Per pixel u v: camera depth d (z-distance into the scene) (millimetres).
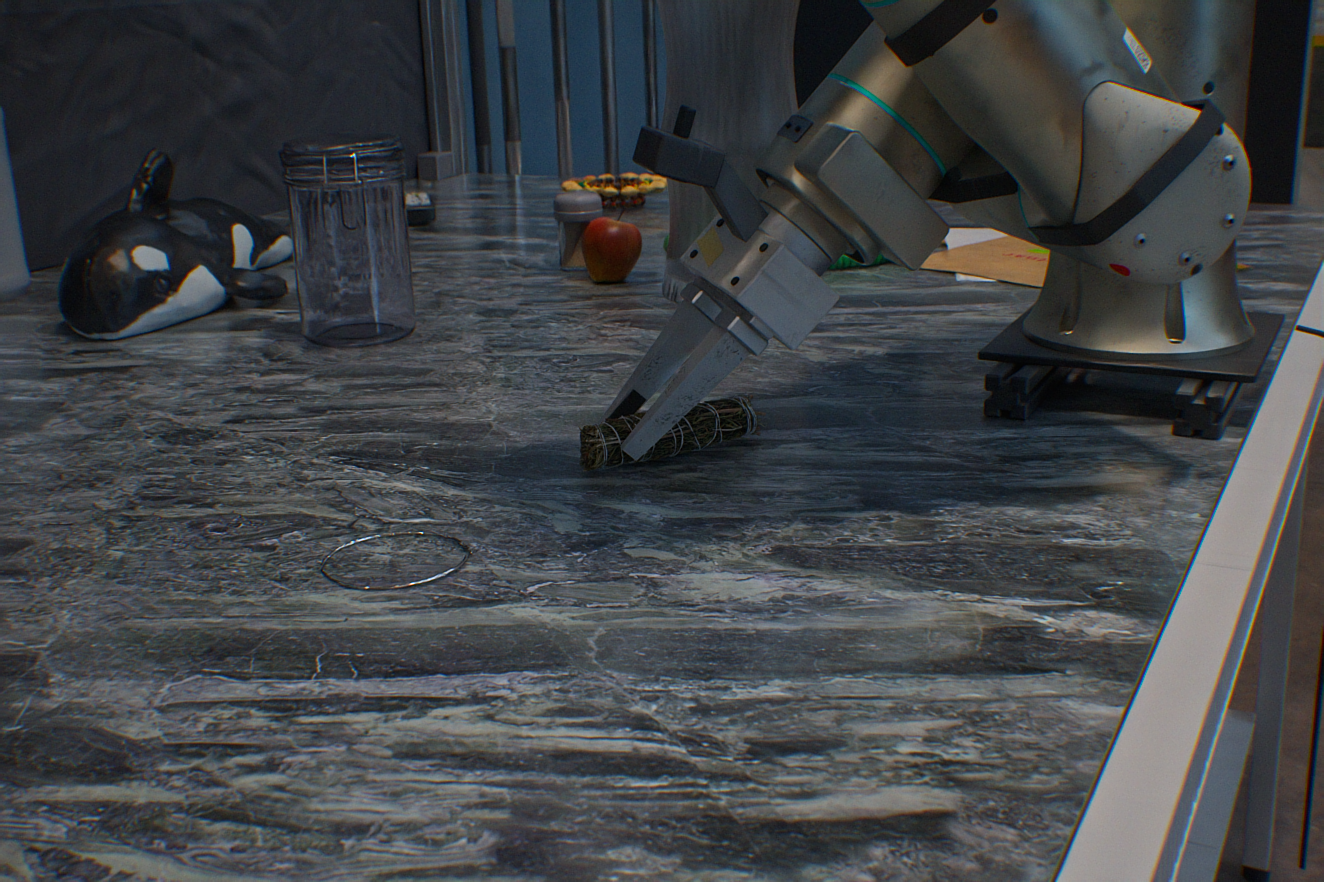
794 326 934
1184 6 992
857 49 945
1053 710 653
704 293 985
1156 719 649
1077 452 978
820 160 896
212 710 677
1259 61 3744
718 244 975
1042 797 588
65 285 1355
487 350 1278
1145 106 834
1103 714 649
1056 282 1093
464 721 660
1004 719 647
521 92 3431
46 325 1417
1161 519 862
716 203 951
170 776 624
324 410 1122
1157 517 865
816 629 737
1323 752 2355
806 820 577
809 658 707
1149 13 998
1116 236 851
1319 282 1436
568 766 621
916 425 1043
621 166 3863
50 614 784
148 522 908
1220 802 1805
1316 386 1153
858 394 1119
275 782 616
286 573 826
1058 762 612
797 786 600
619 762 622
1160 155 841
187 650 737
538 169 3528
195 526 899
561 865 554
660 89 3997
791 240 941
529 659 716
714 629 741
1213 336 1052
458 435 1054
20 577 833
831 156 891
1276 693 1956
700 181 915
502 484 953
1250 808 2014
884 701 665
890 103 919
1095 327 1062
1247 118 3792
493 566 826
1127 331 1051
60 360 1290
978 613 749
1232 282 1070
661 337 997
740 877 543
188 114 1854
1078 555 815
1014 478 934
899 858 551
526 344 1293
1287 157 3774
